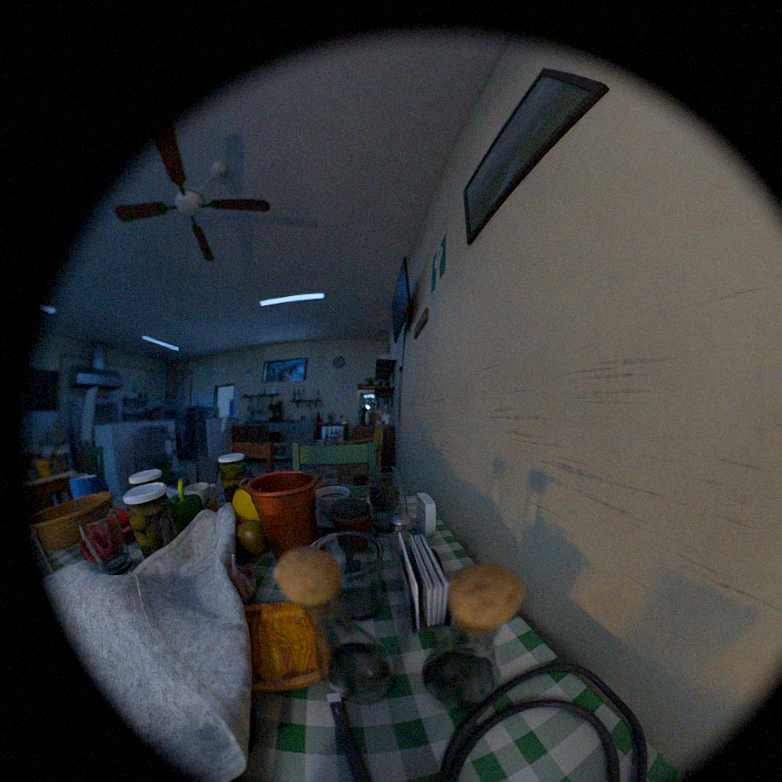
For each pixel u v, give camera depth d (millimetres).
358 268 1815
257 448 747
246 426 3273
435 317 766
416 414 1109
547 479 262
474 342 461
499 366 371
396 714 57
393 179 612
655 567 90
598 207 78
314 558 70
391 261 1768
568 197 103
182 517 148
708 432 60
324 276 1820
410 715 58
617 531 146
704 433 64
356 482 2080
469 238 389
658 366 101
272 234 808
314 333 3637
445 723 51
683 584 55
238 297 1508
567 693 57
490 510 409
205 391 3021
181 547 111
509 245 267
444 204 589
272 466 758
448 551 329
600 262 122
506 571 74
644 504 120
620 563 131
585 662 112
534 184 135
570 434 223
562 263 175
